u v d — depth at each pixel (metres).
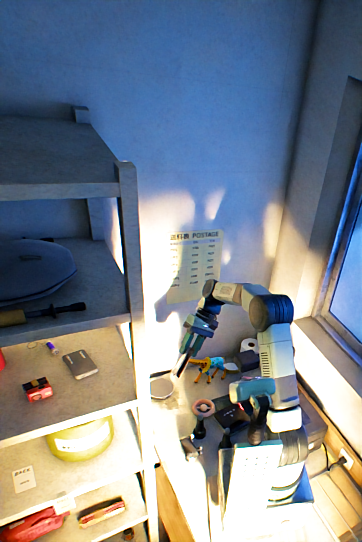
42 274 0.934
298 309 1.696
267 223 1.576
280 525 1.236
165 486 2.054
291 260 1.612
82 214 1.178
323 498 1.463
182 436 1.541
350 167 1.367
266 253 1.670
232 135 1.281
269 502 1.152
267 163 1.412
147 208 1.274
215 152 1.284
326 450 1.628
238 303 1.201
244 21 1.101
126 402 1.182
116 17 0.949
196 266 1.514
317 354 1.618
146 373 1.150
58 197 0.751
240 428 1.597
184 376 1.766
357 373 1.551
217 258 1.545
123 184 0.799
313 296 1.698
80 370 1.214
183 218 1.364
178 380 1.742
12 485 1.269
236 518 1.134
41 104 0.971
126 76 1.031
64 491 1.289
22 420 1.070
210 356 1.870
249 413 1.687
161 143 1.177
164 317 1.580
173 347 1.705
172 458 1.464
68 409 1.124
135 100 1.074
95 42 0.956
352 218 1.464
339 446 1.590
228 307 1.740
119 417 1.532
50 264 0.957
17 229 1.108
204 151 1.263
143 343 1.076
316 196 1.394
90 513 1.598
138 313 1.008
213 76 1.144
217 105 1.199
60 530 1.530
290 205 1.530
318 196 1.385
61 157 0.825
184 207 1.342
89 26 0.932
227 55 1.130
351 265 1.539
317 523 1.400
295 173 1.459
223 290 1.256
